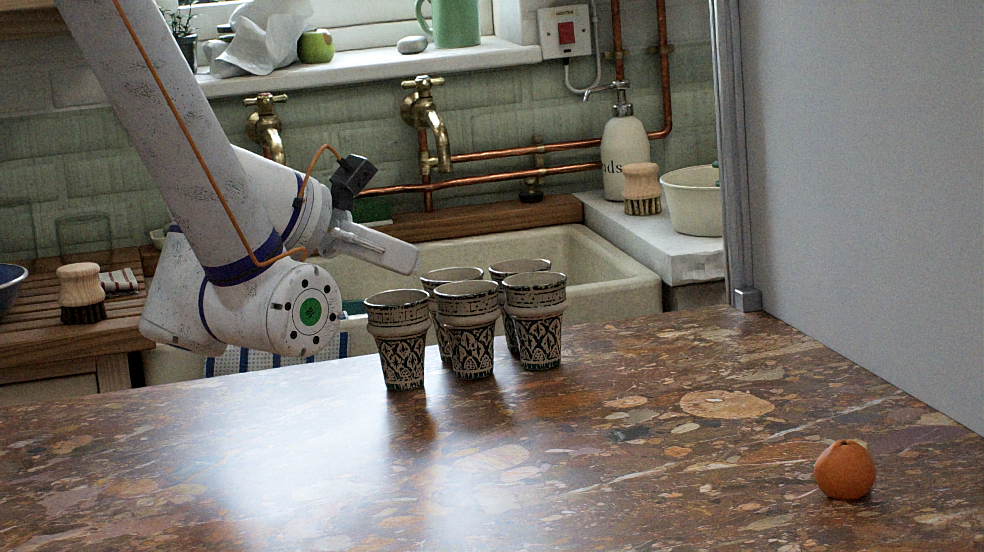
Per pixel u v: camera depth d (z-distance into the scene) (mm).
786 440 1978
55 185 3120
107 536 1866
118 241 3162
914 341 2065
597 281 3026
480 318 2264
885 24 2031
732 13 2444
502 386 2259
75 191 3129
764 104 2404
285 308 1973
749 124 2464
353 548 1777
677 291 2808
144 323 2097
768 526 1744
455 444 2057
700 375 2235
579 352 2377
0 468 2110
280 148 2975
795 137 2318
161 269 2106
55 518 1931
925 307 2027
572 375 2280
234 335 2027
